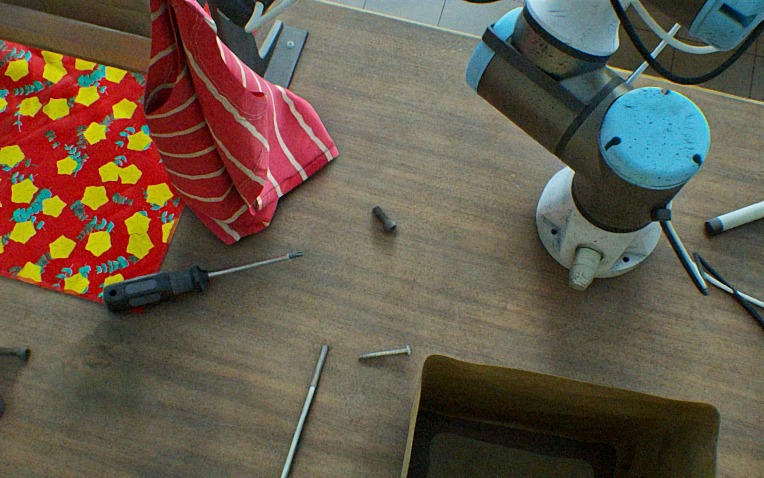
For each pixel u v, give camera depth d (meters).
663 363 0.793
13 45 0.921
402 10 2.046
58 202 0.851
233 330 0.804
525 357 0.795
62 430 0.768
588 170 0.693
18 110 0.891
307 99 0.899
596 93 0.677
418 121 0.889
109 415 0.773
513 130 0.885
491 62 0.704
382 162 0.871
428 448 0.763
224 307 0.812
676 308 0.813
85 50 0.757
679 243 0.708
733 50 2.007
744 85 1.970
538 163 0.871
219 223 0.840
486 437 0.767
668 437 0.635
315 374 0.782
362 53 0.920
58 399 0.778
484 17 2.039
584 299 0.816
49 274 0.823
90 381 0.784
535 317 0.810
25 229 0.840
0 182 0.859
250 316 0.809
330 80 0.907
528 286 0.821
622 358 0.795
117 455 0.760
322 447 0.763
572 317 0.810
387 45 0.924
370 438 0.766
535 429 0.768
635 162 0.643
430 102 0.898
